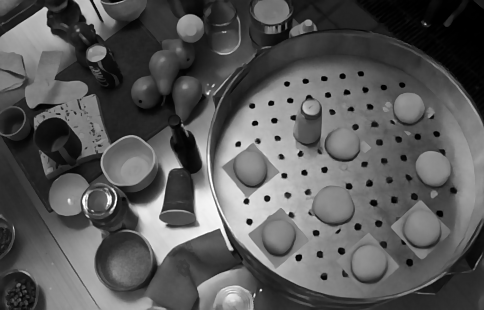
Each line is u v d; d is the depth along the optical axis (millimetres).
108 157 1067
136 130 1145
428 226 844
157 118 1153
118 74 1163
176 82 1111
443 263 849
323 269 859
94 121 1131
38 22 1291
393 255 860
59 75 1217
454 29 2141
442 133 941
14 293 1001
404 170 918
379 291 838
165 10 1277
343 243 874
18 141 1154
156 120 1151
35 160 1132
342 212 869
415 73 978
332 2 2231
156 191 1090
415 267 849
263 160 920
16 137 1114
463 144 930
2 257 1009
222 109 927
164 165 1112
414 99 938
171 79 1102
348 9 2211
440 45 2113
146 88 1103
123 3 1171
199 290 1003
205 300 995
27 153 1140
